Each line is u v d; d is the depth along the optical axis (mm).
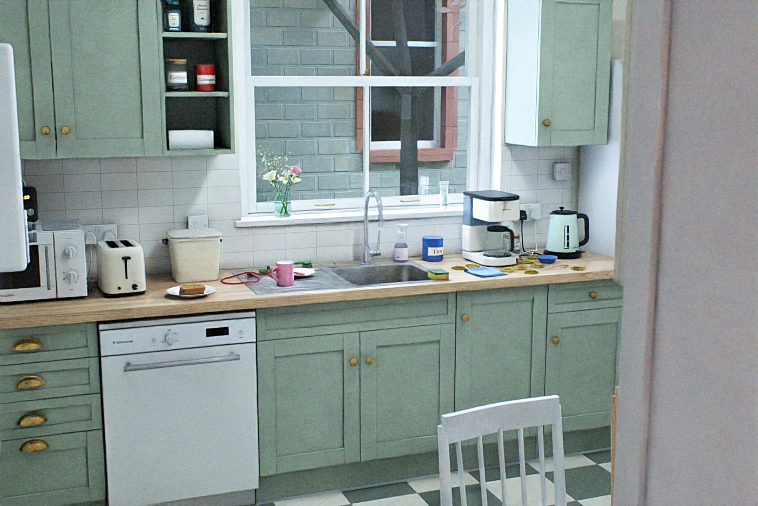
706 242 1140
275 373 3842
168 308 3595
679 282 1192
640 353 1258
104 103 3682
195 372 3702
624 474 1331
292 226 4352
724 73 1093
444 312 4066
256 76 4311
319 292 3812
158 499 3736
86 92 3652
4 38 3520
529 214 4740
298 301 3774
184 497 3773
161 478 3726
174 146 3905
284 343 3826
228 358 3676
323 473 4056
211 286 3821
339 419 3977
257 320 3769
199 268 3996
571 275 4204
